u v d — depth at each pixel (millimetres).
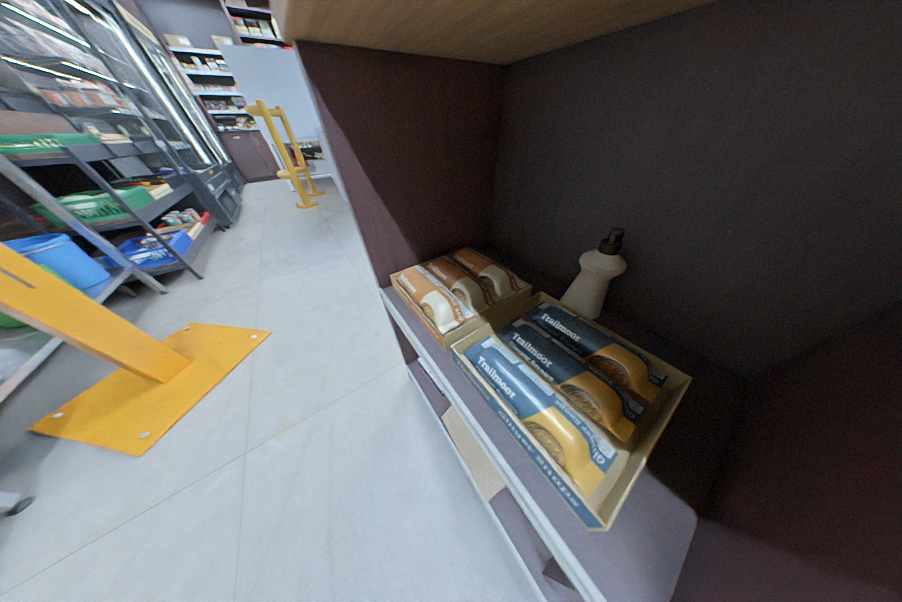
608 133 318
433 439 659
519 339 316
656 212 309
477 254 482
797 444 174
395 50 300
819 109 192
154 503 568
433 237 515
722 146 241
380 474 597
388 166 375
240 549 499
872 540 107
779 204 226
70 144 1006
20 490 601
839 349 209
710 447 241
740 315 282
